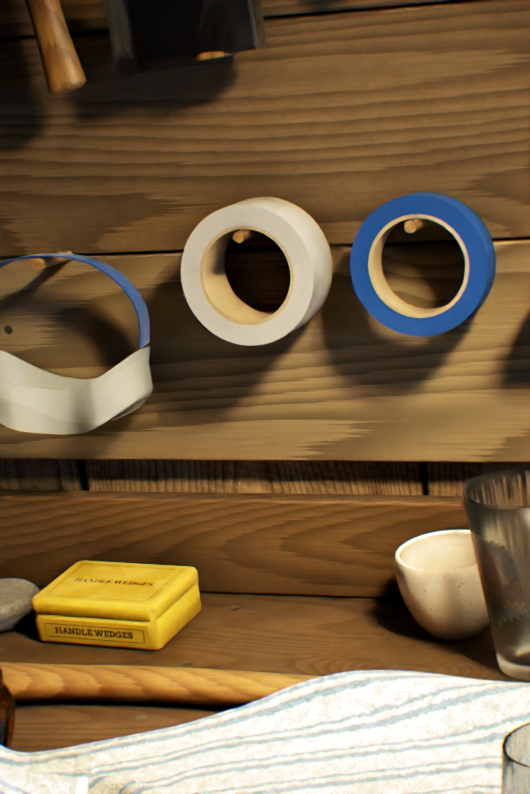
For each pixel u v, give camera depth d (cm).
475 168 166.1
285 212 168.6
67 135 178.5
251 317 171.8
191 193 175.9
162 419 183.8
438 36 163.8
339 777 148.8
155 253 179.4
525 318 168.5
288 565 182.3
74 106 177.4
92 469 190.6
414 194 164.9
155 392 183.2
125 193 178.2
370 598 180.6
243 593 185.1
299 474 182.8
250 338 170.3
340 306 174.1
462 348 171.3
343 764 150.5
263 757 153.2
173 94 173.6
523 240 166.7
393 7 165.5
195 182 175.4
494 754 149.1
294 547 181.6
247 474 184.7
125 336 182.5
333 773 149.4
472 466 176.5
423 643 170.5
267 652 172.7
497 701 153.0
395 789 146.1
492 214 166.7
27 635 182.7
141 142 176.1
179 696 163.9
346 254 172.4
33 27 170.3
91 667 168.0
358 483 181.0
